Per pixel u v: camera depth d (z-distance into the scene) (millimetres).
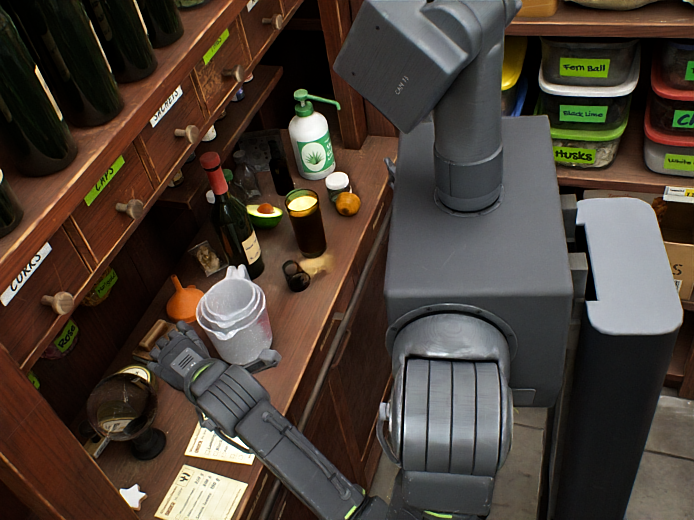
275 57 1927
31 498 852
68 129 843
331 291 1450
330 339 1514
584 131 1657
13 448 788
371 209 1609
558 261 630
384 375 2129
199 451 1229
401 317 652
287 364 1335
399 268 652
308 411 1267
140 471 1221
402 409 595
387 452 656
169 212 1440
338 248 1535
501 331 653
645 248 756
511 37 1773
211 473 1196
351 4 1566
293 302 1444
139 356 1377
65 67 838
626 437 818
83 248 898
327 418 1599
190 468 1208
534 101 1944
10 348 807
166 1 989
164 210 1441
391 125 1769
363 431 1989
